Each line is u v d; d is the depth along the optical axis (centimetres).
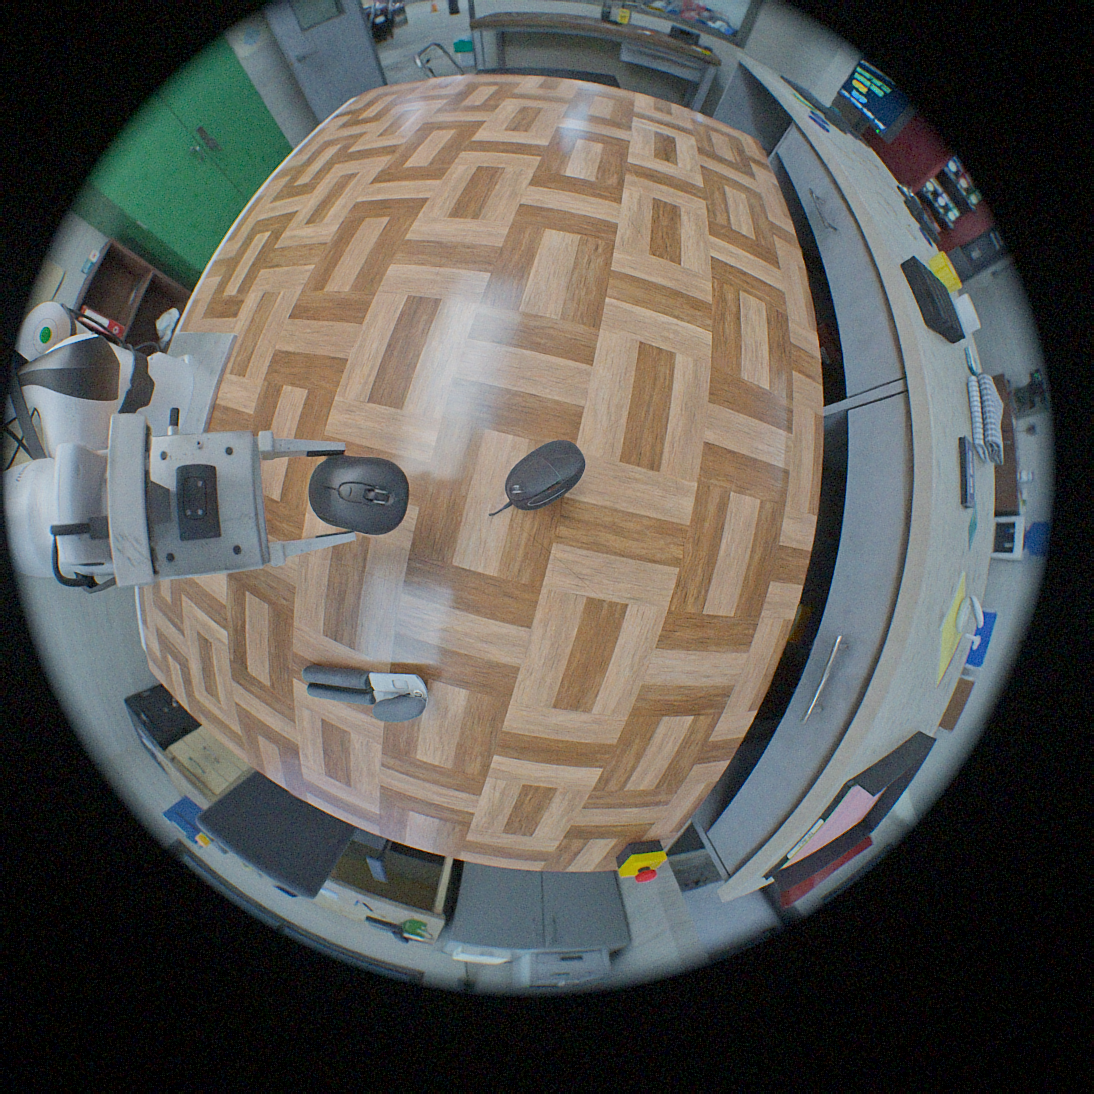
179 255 62.7
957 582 16.4
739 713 32.2
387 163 42.1
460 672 33.5
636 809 30.4
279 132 72.2
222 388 37.3
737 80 54.4
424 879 71.5
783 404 36.9
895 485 26.2
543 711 32.9
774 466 36.0
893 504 26.1
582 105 44.8
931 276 17.4
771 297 38.9
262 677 32.5
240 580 34.2
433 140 42.9
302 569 34.6
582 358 37.3
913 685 15.0
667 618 34.1
